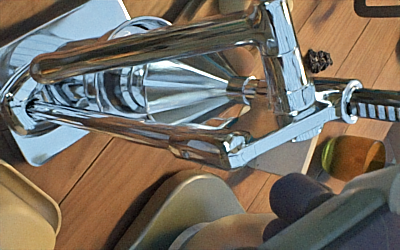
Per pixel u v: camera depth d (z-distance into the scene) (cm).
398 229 8.0
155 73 33.3
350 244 7.8
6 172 46.4
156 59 28.3
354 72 85.5
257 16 24.6
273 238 8.5
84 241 55.1
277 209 13.8
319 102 26.7
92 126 35.1
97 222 55.7
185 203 59.2
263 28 24.8
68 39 45.9
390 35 91.7
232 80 32.0
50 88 45.8
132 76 37.7
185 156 27.9
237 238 50.1
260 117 27.6
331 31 78.5
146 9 54.3
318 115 26.1
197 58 33.1
